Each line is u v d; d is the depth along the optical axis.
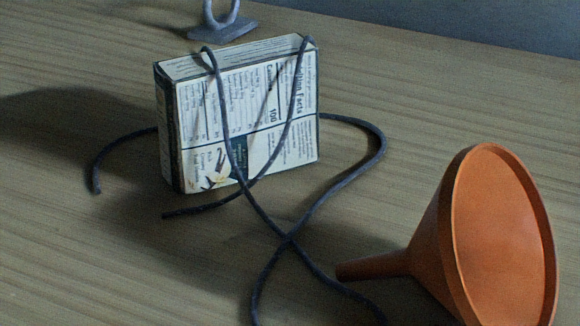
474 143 0.822
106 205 0.751
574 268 0.667
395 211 0.733
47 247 0.704
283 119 0.765
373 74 0.947
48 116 0.885
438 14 1.077
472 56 0.978
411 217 0.726
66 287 0.662
